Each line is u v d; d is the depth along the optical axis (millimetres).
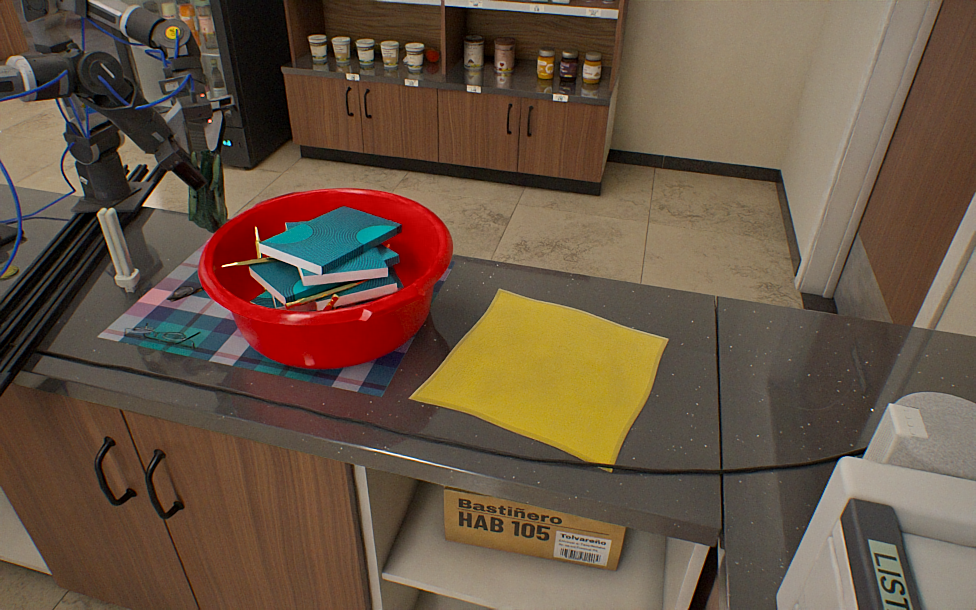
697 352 1085
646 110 3382
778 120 3240
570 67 3054
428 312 1119
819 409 983
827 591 581
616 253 2828
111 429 1076
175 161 997
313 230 1108
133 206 1410
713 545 837
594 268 2732
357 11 3473
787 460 904
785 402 994
